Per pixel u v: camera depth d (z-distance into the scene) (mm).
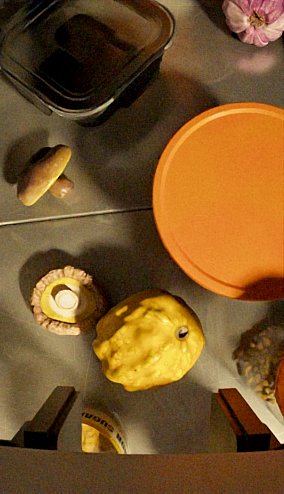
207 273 231
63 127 341
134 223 324
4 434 308
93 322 295
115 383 307
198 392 301
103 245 324
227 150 240
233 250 232
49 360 314
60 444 89
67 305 296
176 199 239
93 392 308
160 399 303
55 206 331
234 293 226
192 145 243
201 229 235
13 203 335
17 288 324
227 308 309
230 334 306
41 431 84
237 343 304
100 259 322
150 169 330
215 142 242
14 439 96
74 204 330
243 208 235
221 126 243
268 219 232
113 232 324
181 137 242
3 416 310
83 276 300
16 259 328
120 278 319
